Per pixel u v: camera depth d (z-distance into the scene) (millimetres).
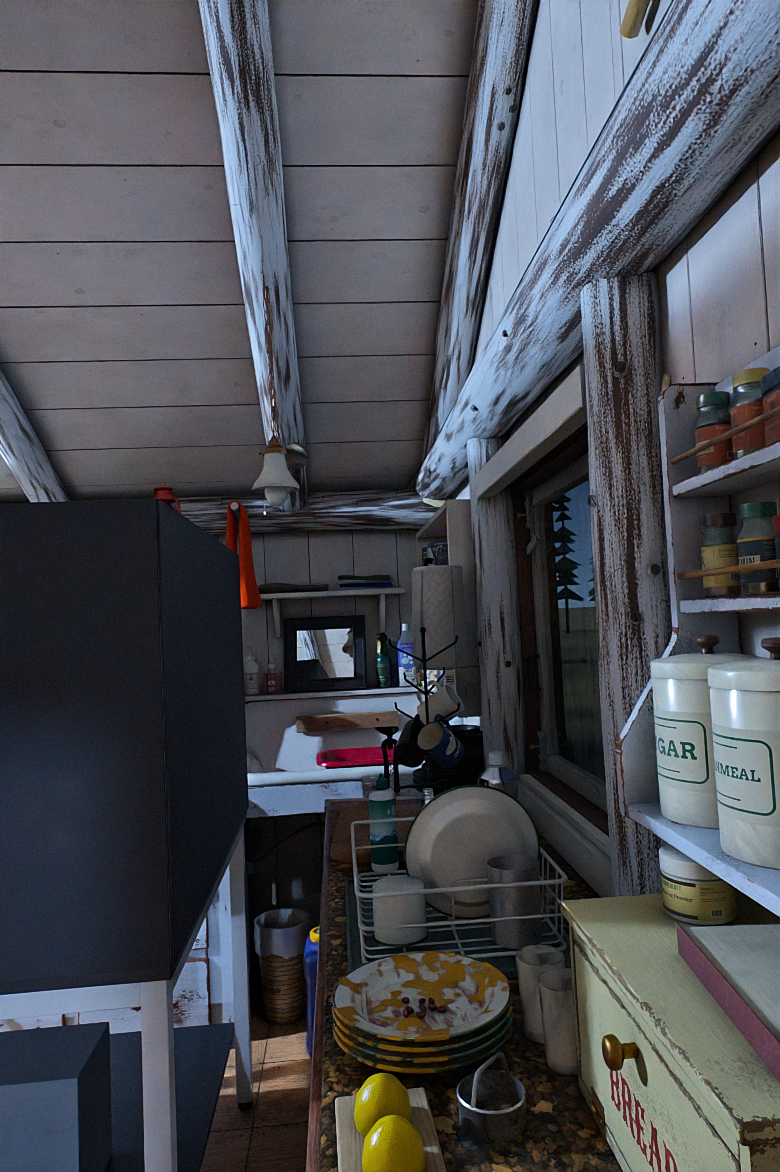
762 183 885
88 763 1308
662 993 655
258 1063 2563
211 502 3259
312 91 1953
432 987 1023
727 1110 504
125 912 1300
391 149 2096
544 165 1720
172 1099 1325
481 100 1887
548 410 1417
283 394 2659
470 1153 763
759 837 699
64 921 1292
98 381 2737
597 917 821
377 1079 798
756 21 683
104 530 1329
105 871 1301
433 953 1082
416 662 2099
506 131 1940
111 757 1311
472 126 1949
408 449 3191
